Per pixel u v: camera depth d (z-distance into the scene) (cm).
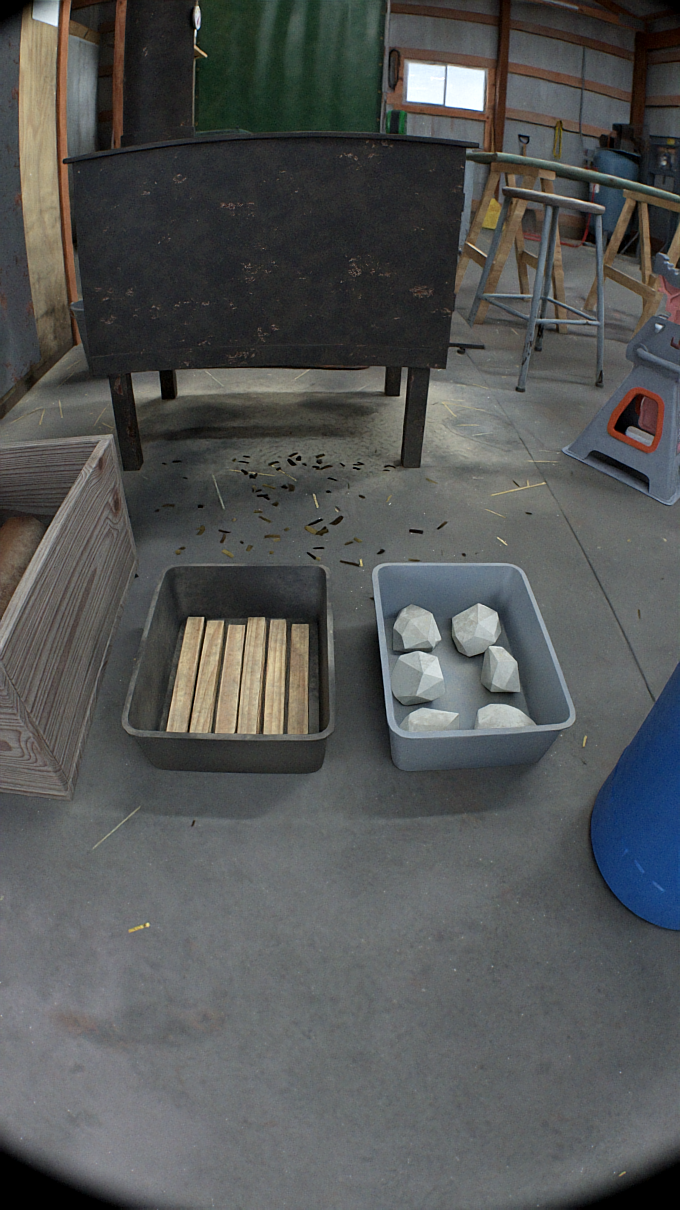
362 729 79.0
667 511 124.2
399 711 81.0
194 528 111.7
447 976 53.5
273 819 68.2
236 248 96.5
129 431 121.2
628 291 339.6
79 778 70.1
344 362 113.4
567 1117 38.9
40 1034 43.4
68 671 69.9
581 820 68.2
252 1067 44.6
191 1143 36.6
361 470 129.4
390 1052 46.7
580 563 107.8
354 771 74.0
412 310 106.5
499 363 189.0
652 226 508.5
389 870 63.6
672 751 49.0
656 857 51.3
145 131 88.8
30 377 168.1
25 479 88.3
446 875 63.1
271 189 89.2
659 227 495.3
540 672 79.2
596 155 460.4
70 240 176.7
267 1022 48.9
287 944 56.2
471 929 57.8
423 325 108.6
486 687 82.5
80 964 51.2
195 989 51.0
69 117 384.1
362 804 70.4
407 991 52.2
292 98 292.0
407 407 121.8
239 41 257.8
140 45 74.9
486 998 51.2
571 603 99.3
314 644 90.0
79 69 364.2
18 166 123.3
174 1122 38.3
